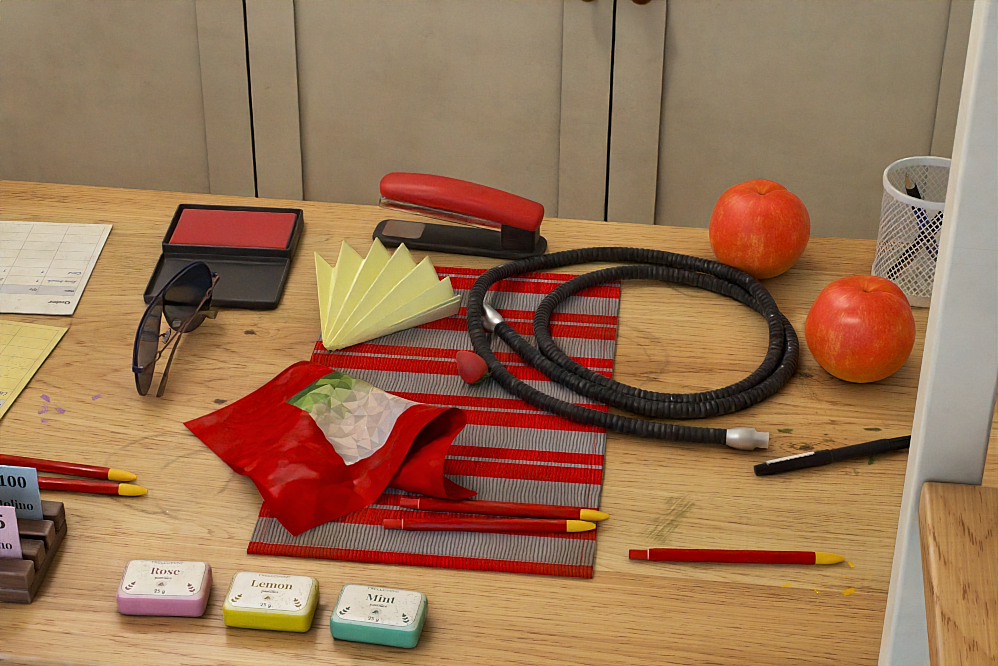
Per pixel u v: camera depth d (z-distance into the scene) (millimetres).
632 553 1344
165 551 1352
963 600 852
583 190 2942
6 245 1697
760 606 1308
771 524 1382
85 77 2957
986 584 861
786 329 1575
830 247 1709
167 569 1305
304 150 2975
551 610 1303
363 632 1266
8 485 1330
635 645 1275
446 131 2928
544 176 2947
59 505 1352
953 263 865
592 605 1308
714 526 1380
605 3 2780
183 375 1534
